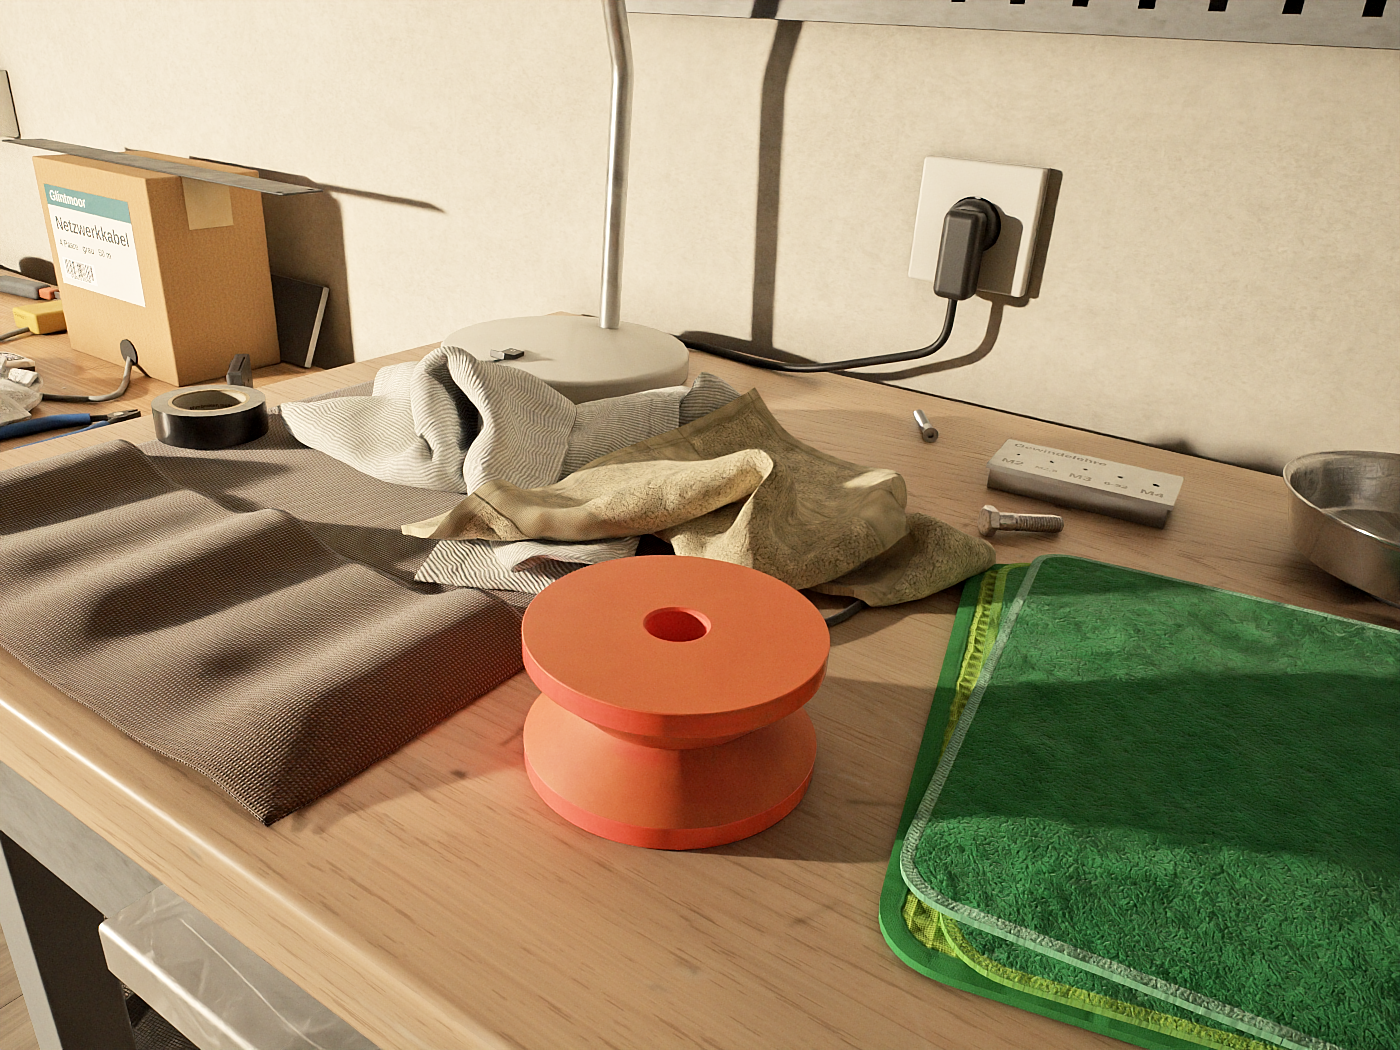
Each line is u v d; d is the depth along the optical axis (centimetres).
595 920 28.6
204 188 99.6
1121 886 29.7
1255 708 38.6
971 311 72.8
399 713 35.5
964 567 46.7
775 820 32.4
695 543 45.6
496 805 32.6
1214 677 40.4
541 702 35.5
